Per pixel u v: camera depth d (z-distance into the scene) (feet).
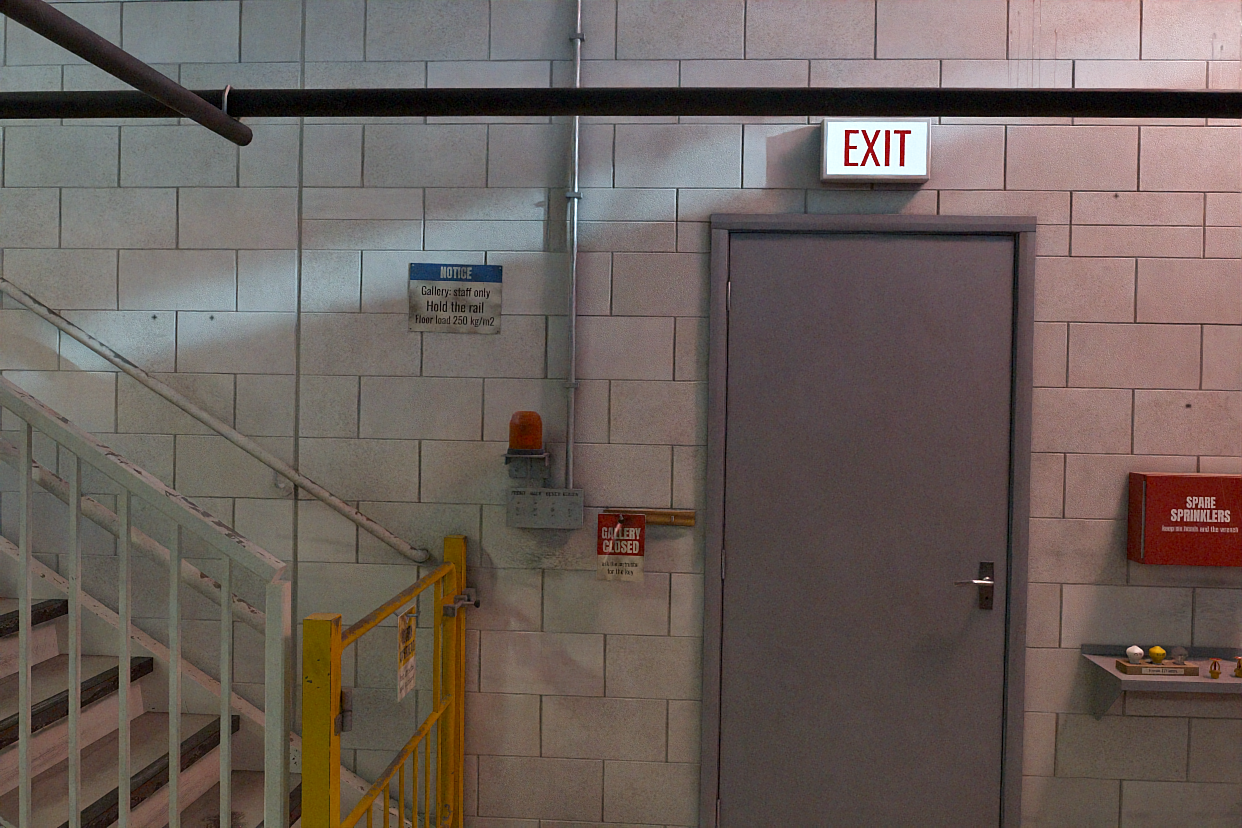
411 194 10.175
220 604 6.616
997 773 9.883
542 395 10.118
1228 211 9.657
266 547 10.329
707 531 9.981
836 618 9.963
